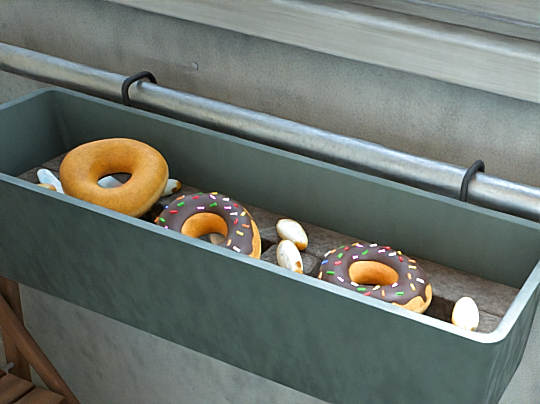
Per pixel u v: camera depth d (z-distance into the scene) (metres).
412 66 0.662
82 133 0.774
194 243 0.555
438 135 0.730
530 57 0.612
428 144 0.741
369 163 0.666
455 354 0.518
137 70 0.846
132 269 0.625
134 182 0.666
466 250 0.653
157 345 1.199
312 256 0.668
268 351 0.621
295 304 0.559
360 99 0.742
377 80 0.720
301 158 0.675
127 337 1.223
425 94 0.707
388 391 0.585
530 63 0.614
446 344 0.514
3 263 0.720
